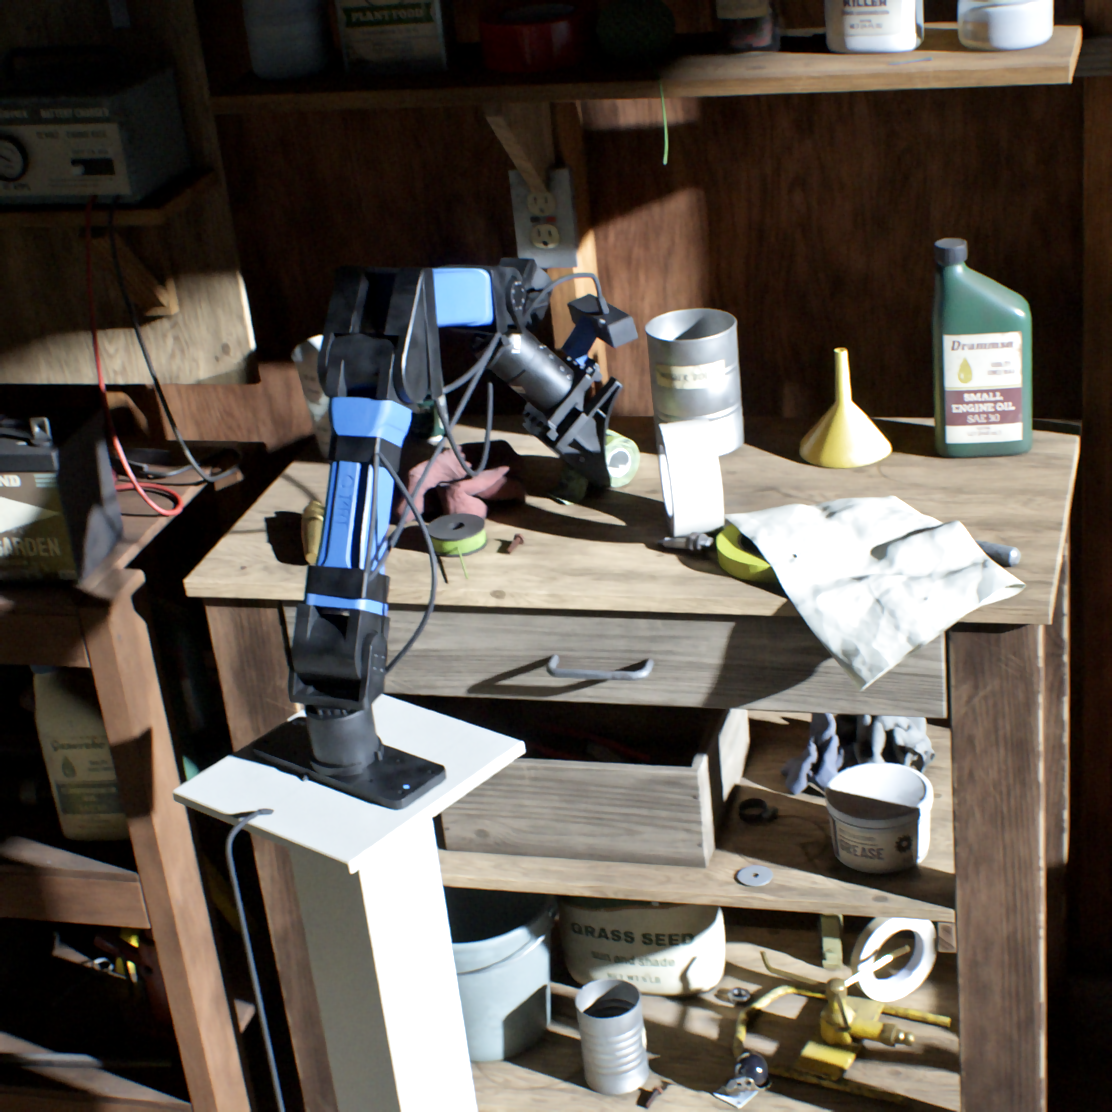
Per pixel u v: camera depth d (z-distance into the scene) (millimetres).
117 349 2689
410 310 1987
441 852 2421
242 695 2340
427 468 2059
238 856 3098
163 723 2414
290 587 2240
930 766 2476
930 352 2518
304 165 2618
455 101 2223
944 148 2404
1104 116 2255
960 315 2268
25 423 2334
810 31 2276
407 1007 2101
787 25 2387
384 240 2636
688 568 2174
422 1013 2122
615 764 2318
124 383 2710
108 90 2365
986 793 2151
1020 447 2329
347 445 1988
